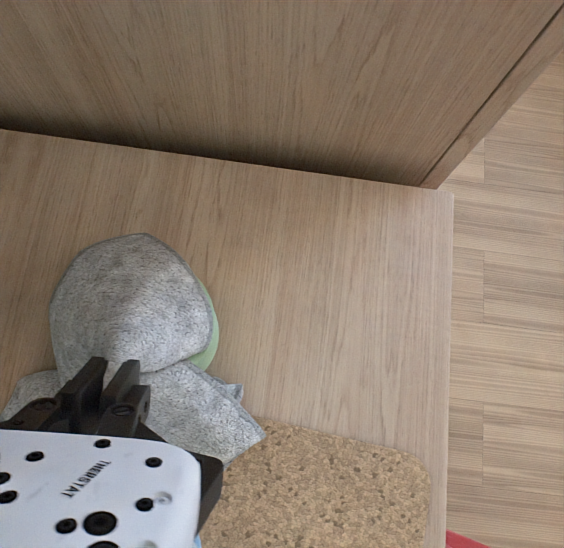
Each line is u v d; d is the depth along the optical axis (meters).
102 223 0.373
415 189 0.401
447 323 0.374
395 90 0.319
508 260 1.195
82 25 0.294
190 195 0.384
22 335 0.347
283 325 0.364
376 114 0.346
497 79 0.298
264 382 0.352
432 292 0.379
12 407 0.325
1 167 0.378
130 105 0.370
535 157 1.275
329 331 0.365
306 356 0.359
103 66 0.329
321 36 0.281
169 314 0.266
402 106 0.334
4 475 0.131
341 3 0.257
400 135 0.368
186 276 0.296
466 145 0.374
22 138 0.386
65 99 0.372
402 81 0.310
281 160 0.426
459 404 1.096
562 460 1.082
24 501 0.123
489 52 0.278
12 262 0.360
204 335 0.282
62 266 0.362
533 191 1.249
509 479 1.063
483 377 1.116
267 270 0.373
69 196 0.376
